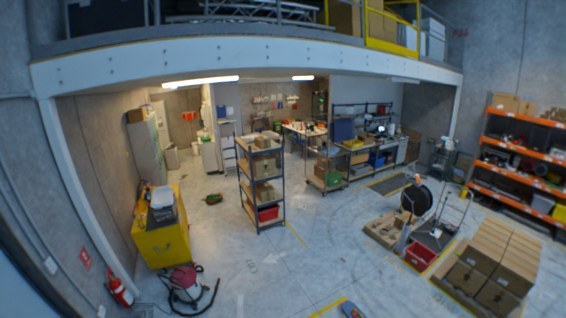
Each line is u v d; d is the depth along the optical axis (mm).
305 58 1921
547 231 2076
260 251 2844
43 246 877
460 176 3972
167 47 1372
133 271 2269
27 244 745
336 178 4141
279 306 1997
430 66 2944
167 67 1427
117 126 2914
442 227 2654
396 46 2459
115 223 2205
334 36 1983
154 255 2098
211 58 1557
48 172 1100
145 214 2234
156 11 1244
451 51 3822
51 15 1080
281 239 3077
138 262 2476
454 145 4334
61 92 1085
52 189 1117
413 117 5365
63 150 1221
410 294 1912
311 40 1881
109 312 1360
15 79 779
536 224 2335
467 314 1470
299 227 3331
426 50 3613
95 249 1540
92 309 1145
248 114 8333
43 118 1061
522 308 1197
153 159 3849
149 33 1278
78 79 1125
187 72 1626
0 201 620
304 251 2814
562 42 1706
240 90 7857
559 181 2036
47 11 1017
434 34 3362
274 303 2036
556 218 1880
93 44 1104
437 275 1956
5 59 676
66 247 1119
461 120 4040
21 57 814
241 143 3079
